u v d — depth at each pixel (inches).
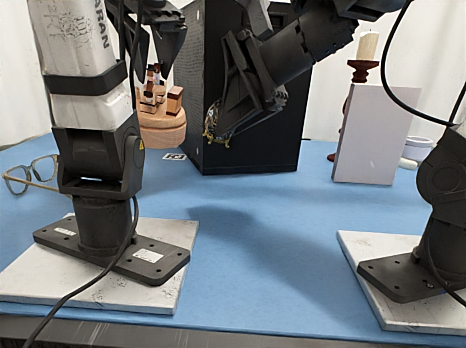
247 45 16.31
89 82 11.22
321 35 15.21
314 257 17.01
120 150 13.04
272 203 23.13
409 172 31.51
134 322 12.47
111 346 11.50
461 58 37.09
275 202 23.32
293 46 15.78
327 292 14.48
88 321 12.50
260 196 24.21
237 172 28.37
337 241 18.64
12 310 12.66
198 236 18.48
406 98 24.41
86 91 11.45
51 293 12.91
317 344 11.95
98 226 14.00
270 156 28.48
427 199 13.65
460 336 12.39
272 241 18.32
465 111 38.94
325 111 41.10
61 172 13.81
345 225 20.52
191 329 12.44
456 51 36.90
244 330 12.32
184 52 28.51
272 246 17.83
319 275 15.60
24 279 13.62
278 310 13.31
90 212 13.66
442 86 38.91
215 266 15.92
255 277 15.25
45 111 40.43
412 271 14.59
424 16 35.53
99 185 14.62
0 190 23.32
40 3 9.91
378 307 13.00
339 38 15.24
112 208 13.83
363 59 28.91
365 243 17.55
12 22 33.40
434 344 12.05
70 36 10.46
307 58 16.06
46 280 13.62
